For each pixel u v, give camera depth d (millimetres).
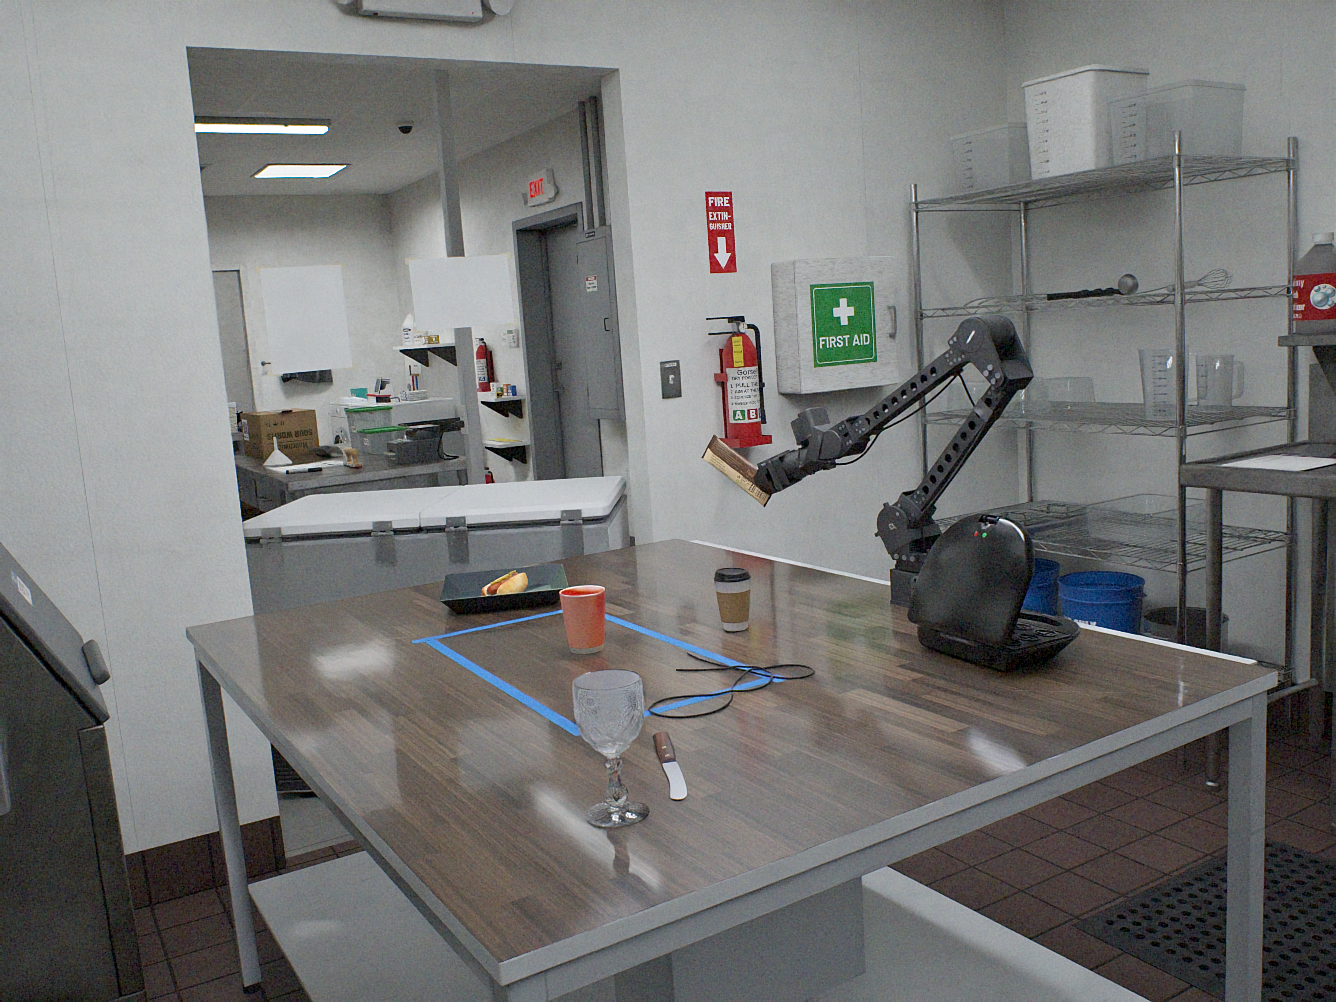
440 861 1223
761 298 3697
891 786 1336
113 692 2823
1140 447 3878
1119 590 3590
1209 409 3635
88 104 2680
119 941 2120
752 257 3665
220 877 2990
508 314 3391
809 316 3630
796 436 2331
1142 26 3651
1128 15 3689
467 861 1219
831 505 3917
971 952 2028
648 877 1156
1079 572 3849
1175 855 2796
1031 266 4175
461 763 1505
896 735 1496
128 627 2828
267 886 2470
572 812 1327
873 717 1569
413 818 1340
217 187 9132
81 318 2714
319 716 1740
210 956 2639
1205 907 2524
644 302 3482
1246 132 3403
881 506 4031
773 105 3655
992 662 1724
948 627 1765
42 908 2048
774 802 1315
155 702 2875
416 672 1940
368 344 10346
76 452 2735
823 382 3681
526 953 1029
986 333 1913
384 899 2378
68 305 2698
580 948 1057
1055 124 3501
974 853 2888
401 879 1280
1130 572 3980
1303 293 3146
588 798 1364
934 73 3981
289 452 5258
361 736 1637
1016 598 1686
